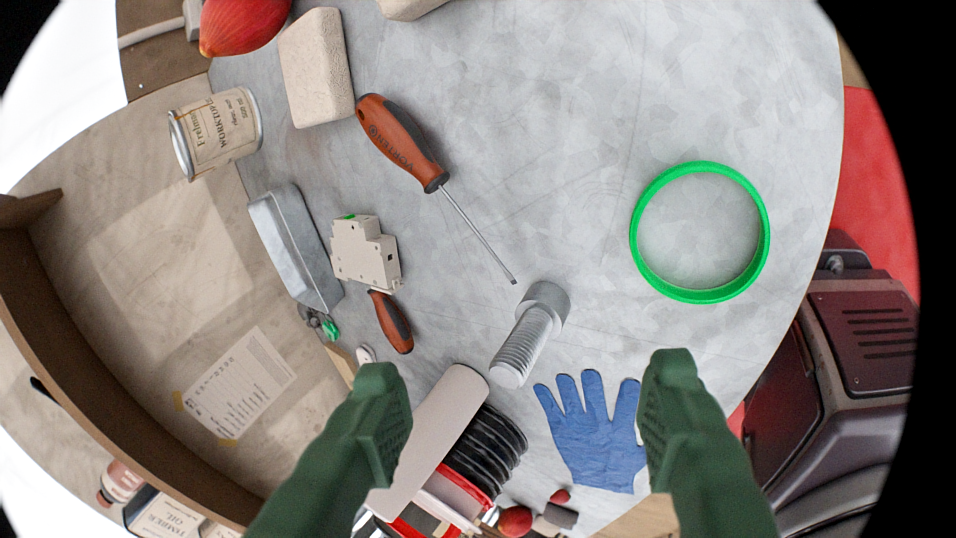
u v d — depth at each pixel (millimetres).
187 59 215
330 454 65
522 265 169
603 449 218
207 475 333
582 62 82
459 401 245
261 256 431
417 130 141
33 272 94
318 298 365
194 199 313
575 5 66
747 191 66
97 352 210
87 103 195
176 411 327
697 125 68
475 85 117
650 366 75
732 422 255
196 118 179
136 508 192
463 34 100
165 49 176
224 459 404
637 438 186
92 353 197
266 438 483
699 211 87
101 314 214
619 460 214
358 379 95
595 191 116
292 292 392
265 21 107
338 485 56
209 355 377
